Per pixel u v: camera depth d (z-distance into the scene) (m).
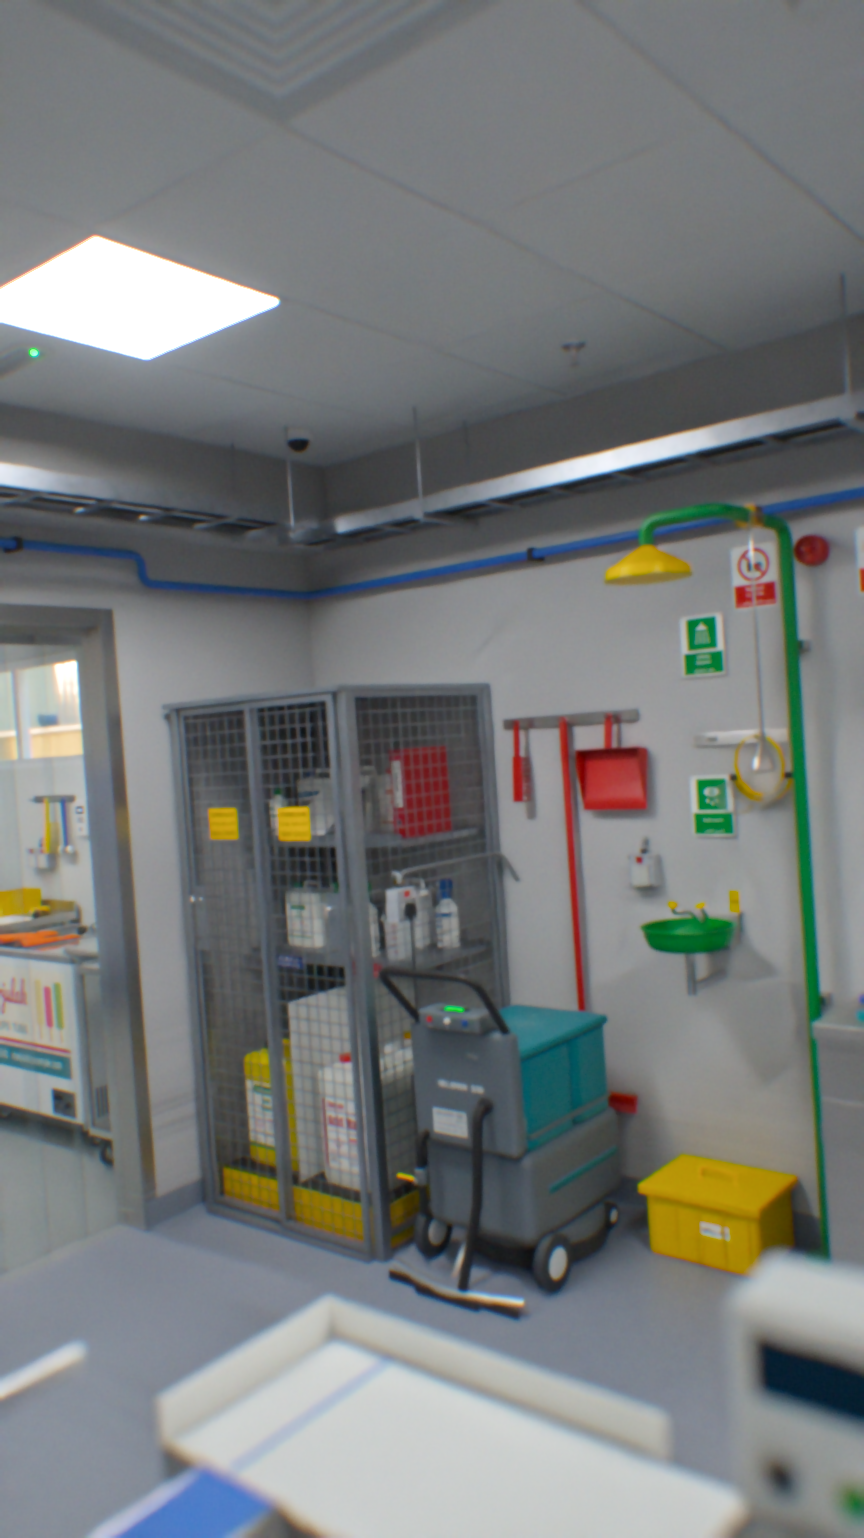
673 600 3.876
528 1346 3.227
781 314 3.389
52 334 3.140
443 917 4.321
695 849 3.882
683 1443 2.750
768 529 3.655
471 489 3.945
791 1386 0.932
